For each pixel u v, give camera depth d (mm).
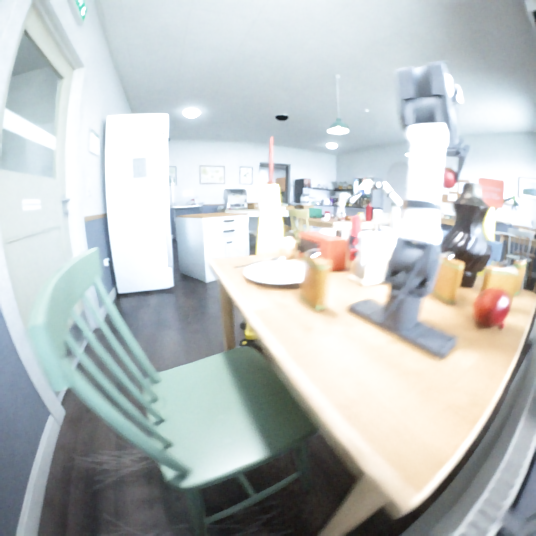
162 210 2174
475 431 131
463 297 435
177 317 1817
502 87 1438
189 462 339
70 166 1216
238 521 444
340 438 172
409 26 1186
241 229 2978
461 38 1055
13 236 675
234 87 2813
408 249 318
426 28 1130
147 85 2444
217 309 1992
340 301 457
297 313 410
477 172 3346
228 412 479
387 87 2440
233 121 4308
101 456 587
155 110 3351
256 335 373
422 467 117
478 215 436
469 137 3316
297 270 642
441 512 155
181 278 2786
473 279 476
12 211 662
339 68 2185
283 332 348
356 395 214
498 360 213
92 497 404
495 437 237
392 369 247
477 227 448
